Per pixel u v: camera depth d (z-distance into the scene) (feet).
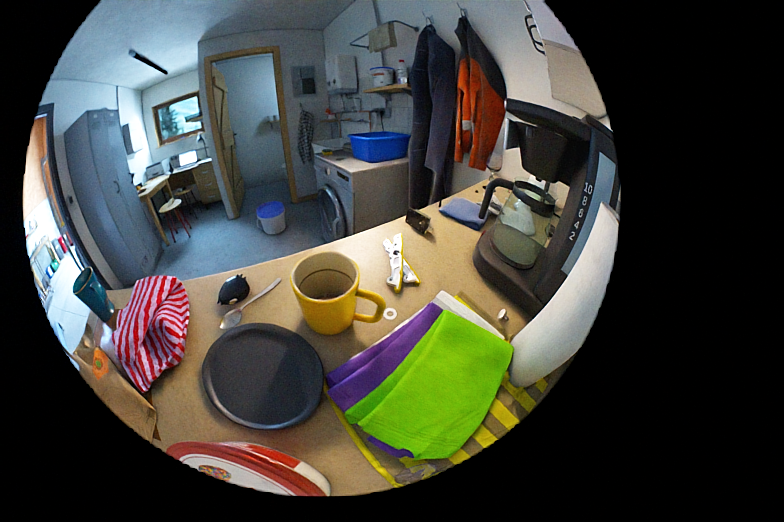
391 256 1.070
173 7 1.650
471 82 1.751
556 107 0.718
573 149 0.285
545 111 0.276
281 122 6.945
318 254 0.768
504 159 1.969
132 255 3.545
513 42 0.868
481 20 1.121
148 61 3.472
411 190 3.692
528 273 0.534
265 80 8.875
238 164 10.250
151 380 0.256
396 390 0.356
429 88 2.716
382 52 3.602
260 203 8.902
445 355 0.420
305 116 7.143
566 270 0.221
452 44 1.971
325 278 0.837
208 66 4.901
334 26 4.977
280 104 6.631
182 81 6.951
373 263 1.081
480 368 0.296
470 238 1.110
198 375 0.434
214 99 5.701
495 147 2.080
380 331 0.675
